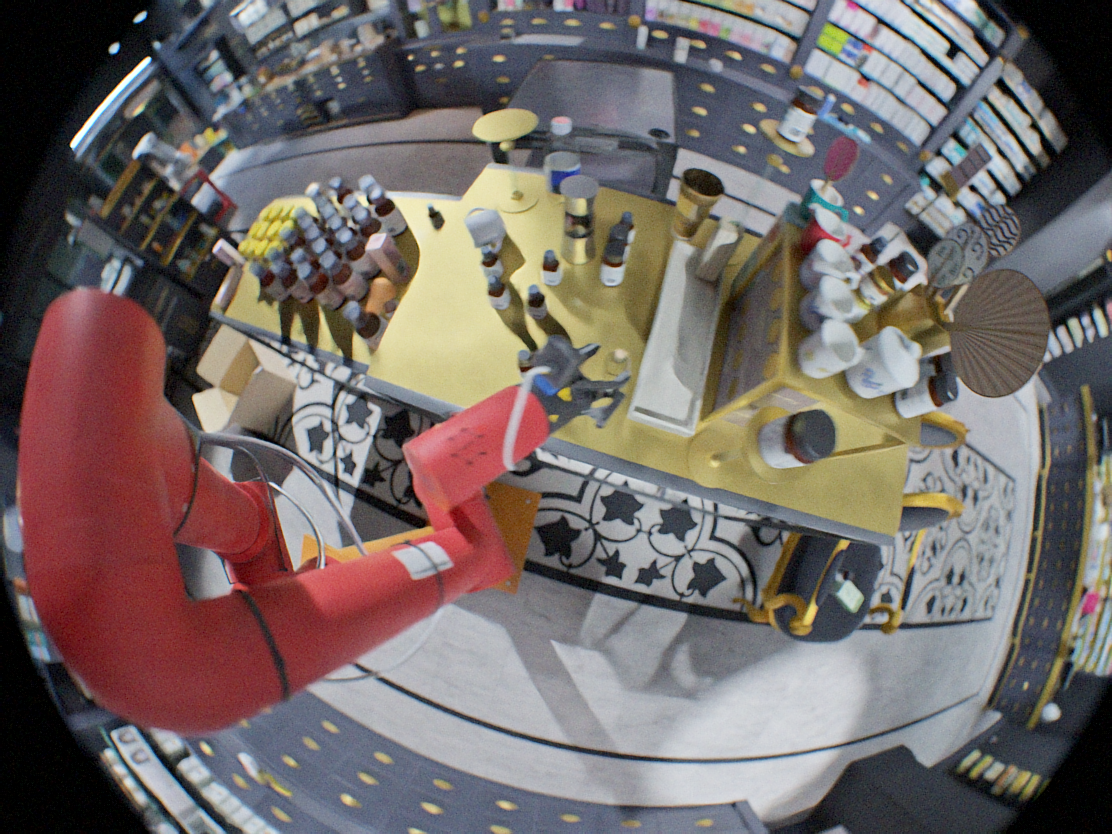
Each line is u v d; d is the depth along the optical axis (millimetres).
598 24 1305
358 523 1542
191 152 1830
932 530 1535
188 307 1501
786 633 1055
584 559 1537
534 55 1522
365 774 862
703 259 593
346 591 184
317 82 1575
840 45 798
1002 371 161
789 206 398
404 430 1646
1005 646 1143
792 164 1794
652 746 1303
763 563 1530
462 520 380
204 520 168
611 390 465
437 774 1110
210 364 1299
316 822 442
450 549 317
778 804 1097
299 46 1288
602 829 934
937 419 721
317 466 1596
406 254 780
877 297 297
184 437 132
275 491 1555
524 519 1560
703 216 576
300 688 117
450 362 605
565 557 1538
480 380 599
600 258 654
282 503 1543
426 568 269
